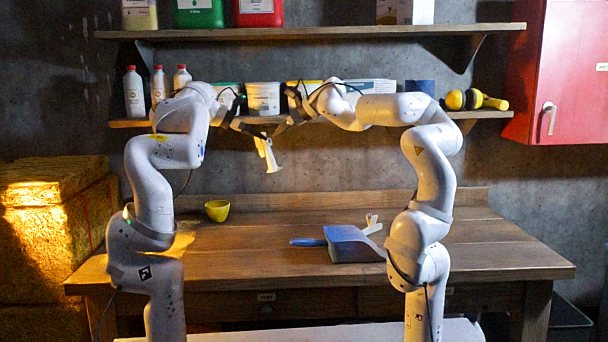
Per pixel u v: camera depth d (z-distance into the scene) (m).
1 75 1.704
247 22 1.505
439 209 0.978
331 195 1.835
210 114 1.369
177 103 1.045
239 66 1.721
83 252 1.463
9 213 1.357
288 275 1.268
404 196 1.845
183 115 1.037
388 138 1.808
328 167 1.830
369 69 1.738
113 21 1.668
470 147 1.827
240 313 1.337
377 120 1.092
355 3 1.677
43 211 1.358
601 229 1.933
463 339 1.182
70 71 1.708
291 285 1.273
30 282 1.414
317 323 2.007
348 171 1.837
